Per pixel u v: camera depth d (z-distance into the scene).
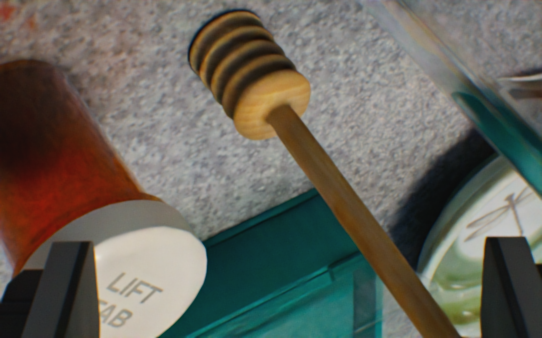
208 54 0.311
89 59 0.303
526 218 0.449
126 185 0.342
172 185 0.351
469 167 0.424
